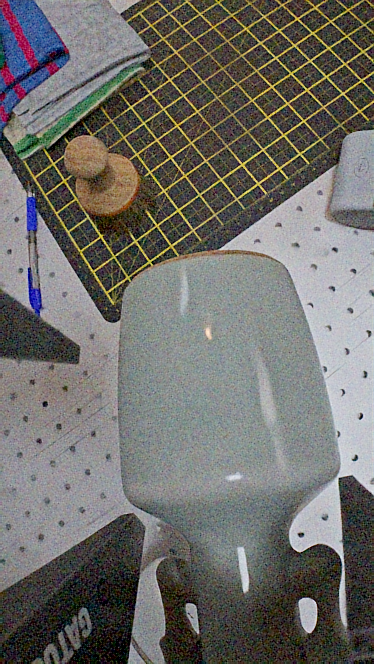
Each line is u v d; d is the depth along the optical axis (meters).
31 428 0.472
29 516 0.455
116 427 0.455
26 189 0.529
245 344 0.158
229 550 0.152
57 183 0.523
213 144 0.496
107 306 0.480
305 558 0.152
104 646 0.134
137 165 0.508
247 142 0.488
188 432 0.149
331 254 0.449
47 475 0.458
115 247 0.492
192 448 0.147
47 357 0.119
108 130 0.525
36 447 0.466
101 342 0.476
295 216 0.465
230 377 0.153
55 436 0.465
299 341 0.168
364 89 0.475
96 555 0.147
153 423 0.157
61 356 0.126
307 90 0.488
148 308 0.175
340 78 0.483
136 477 0.157
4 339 0.102
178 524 0.158
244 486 0.140
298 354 0.164
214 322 0.162
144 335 0.171
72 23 0.530
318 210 0.461
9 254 0.525
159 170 0.501
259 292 0.169
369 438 0.407
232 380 0.152
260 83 0.500
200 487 0.142
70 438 0.461
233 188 0.481
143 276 0.183
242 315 0.163
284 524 0.157
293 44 0.503
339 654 0.137
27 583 0.131
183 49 0.529
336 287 0.442
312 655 0.140
